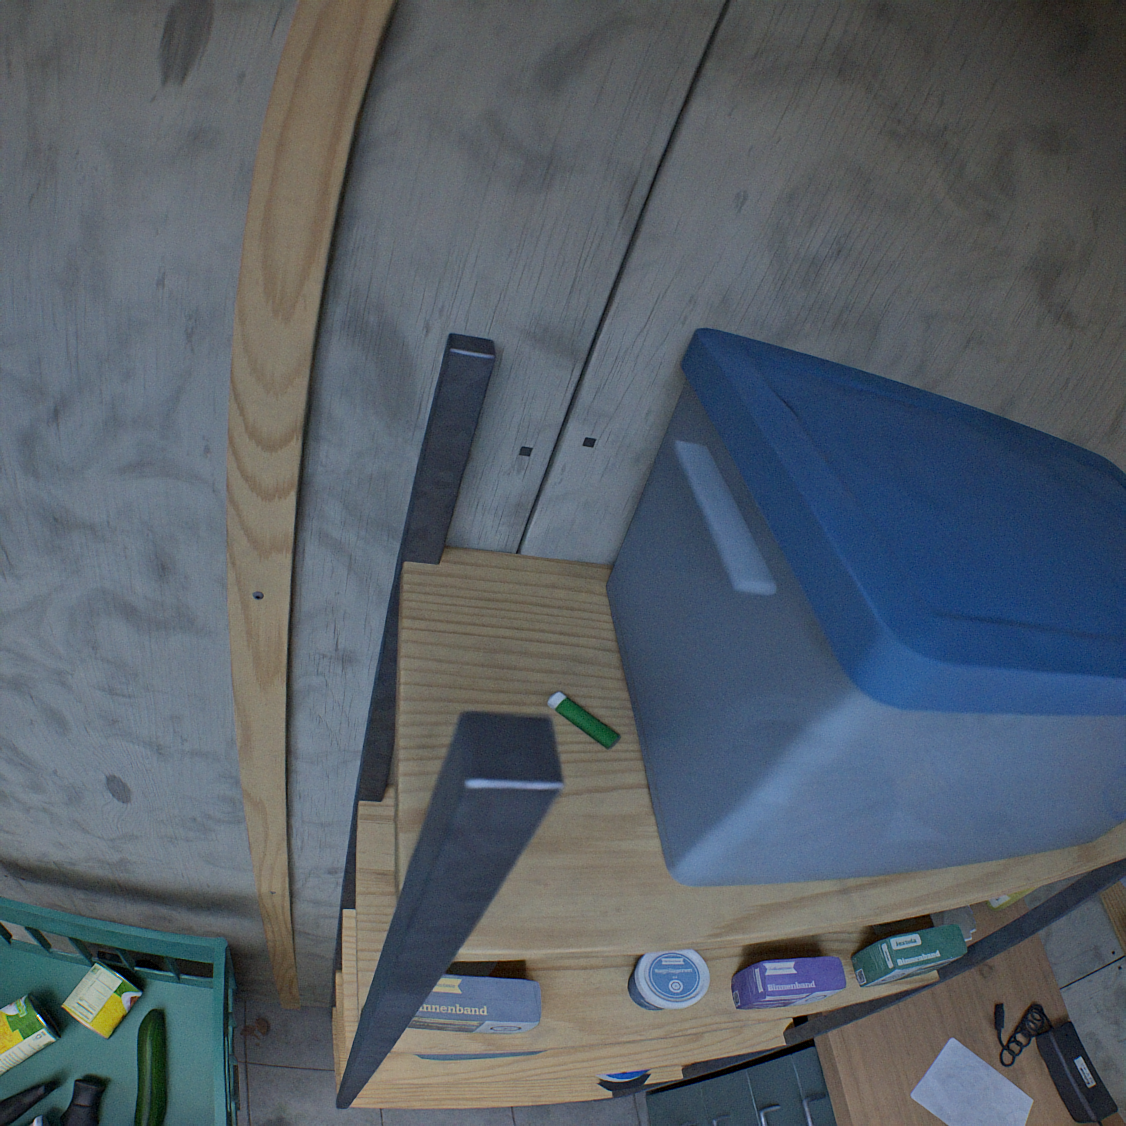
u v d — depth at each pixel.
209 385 0.385
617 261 0.369
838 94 0.308
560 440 0.450
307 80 0.265
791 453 0.279
